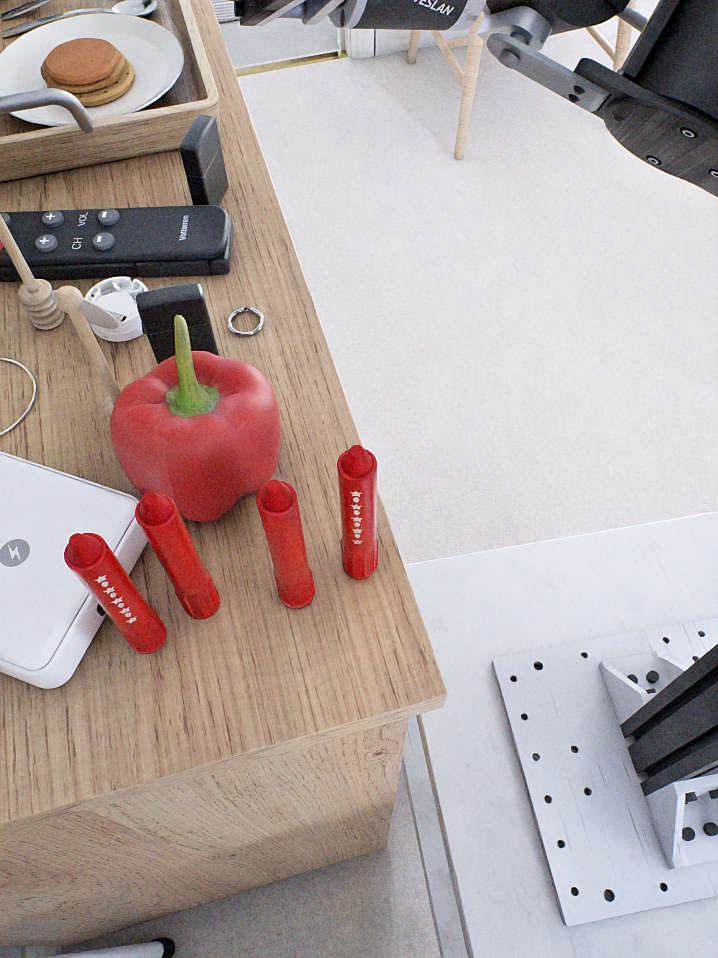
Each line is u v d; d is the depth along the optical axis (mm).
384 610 379
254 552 397
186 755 345
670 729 574
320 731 350
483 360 1511
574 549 776
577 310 1575
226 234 493
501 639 728
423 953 998
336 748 444
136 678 363
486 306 1586
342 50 2077
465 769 668
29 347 472
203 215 501
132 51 618
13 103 495
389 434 1424
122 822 453
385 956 997
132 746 347
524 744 668
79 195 546
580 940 600
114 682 363
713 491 1347
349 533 347
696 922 605
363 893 1035
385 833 907
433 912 905
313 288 1622
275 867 890
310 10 307
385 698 356
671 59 307
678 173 353
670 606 742
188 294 415
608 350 1518
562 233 1694
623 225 1704
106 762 344
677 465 1377
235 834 607
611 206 1737
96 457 429
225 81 614
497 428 1426
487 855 633
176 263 491
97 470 425
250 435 360
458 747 678
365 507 324
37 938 834
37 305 463
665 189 1763
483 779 663
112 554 298
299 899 1033
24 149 531
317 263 1661
